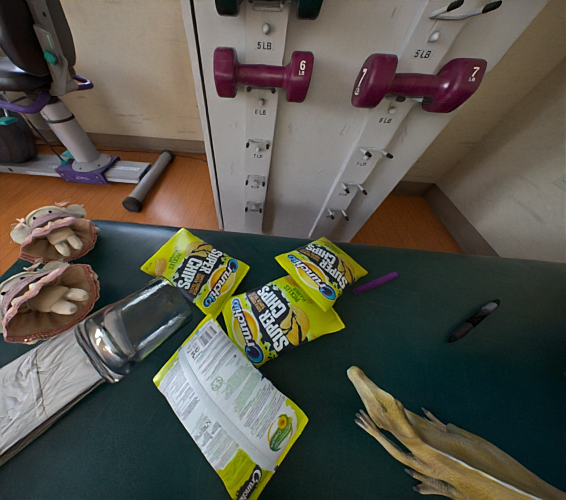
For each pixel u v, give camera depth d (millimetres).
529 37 701
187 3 328
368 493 182
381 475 189
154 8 965
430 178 1201
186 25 350
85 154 1129
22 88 769
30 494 176
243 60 380
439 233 1086
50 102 926
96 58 1153
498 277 335
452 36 313
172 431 206
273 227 805
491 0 294
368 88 336
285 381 234
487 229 924
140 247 354
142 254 344
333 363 247
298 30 340
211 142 531
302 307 249
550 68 759
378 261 348
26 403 201
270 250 359
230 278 292
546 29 682
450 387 234
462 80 318
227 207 733
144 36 1053
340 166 546
